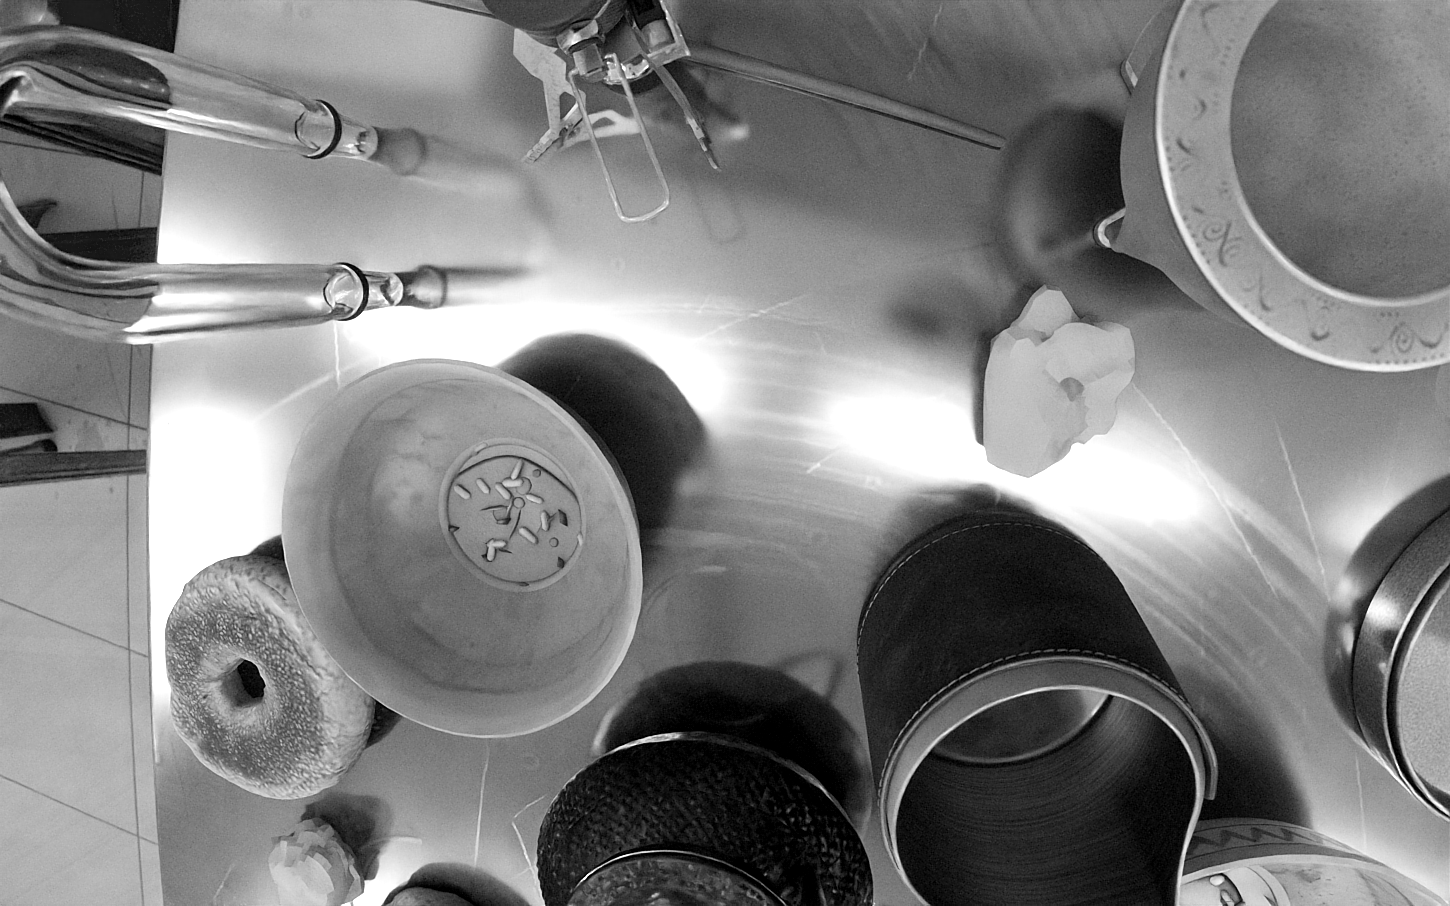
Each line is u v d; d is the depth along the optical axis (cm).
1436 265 15.5
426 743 31.6
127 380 117.4
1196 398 24.6
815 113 24.8
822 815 25.4
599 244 26.6
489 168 26.7
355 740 29.4
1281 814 26.8
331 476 25.0
